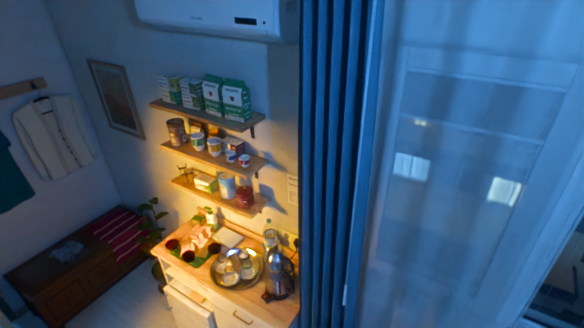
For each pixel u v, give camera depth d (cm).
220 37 165.2
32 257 270.9
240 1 124.0
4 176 240.7
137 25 194.9
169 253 224.0
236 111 163.2
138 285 304.7
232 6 127.0
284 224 209.0
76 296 269.1
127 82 226.9
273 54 152.9
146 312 281.0
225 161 187.0
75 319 276.8
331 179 122.8
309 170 128.0
